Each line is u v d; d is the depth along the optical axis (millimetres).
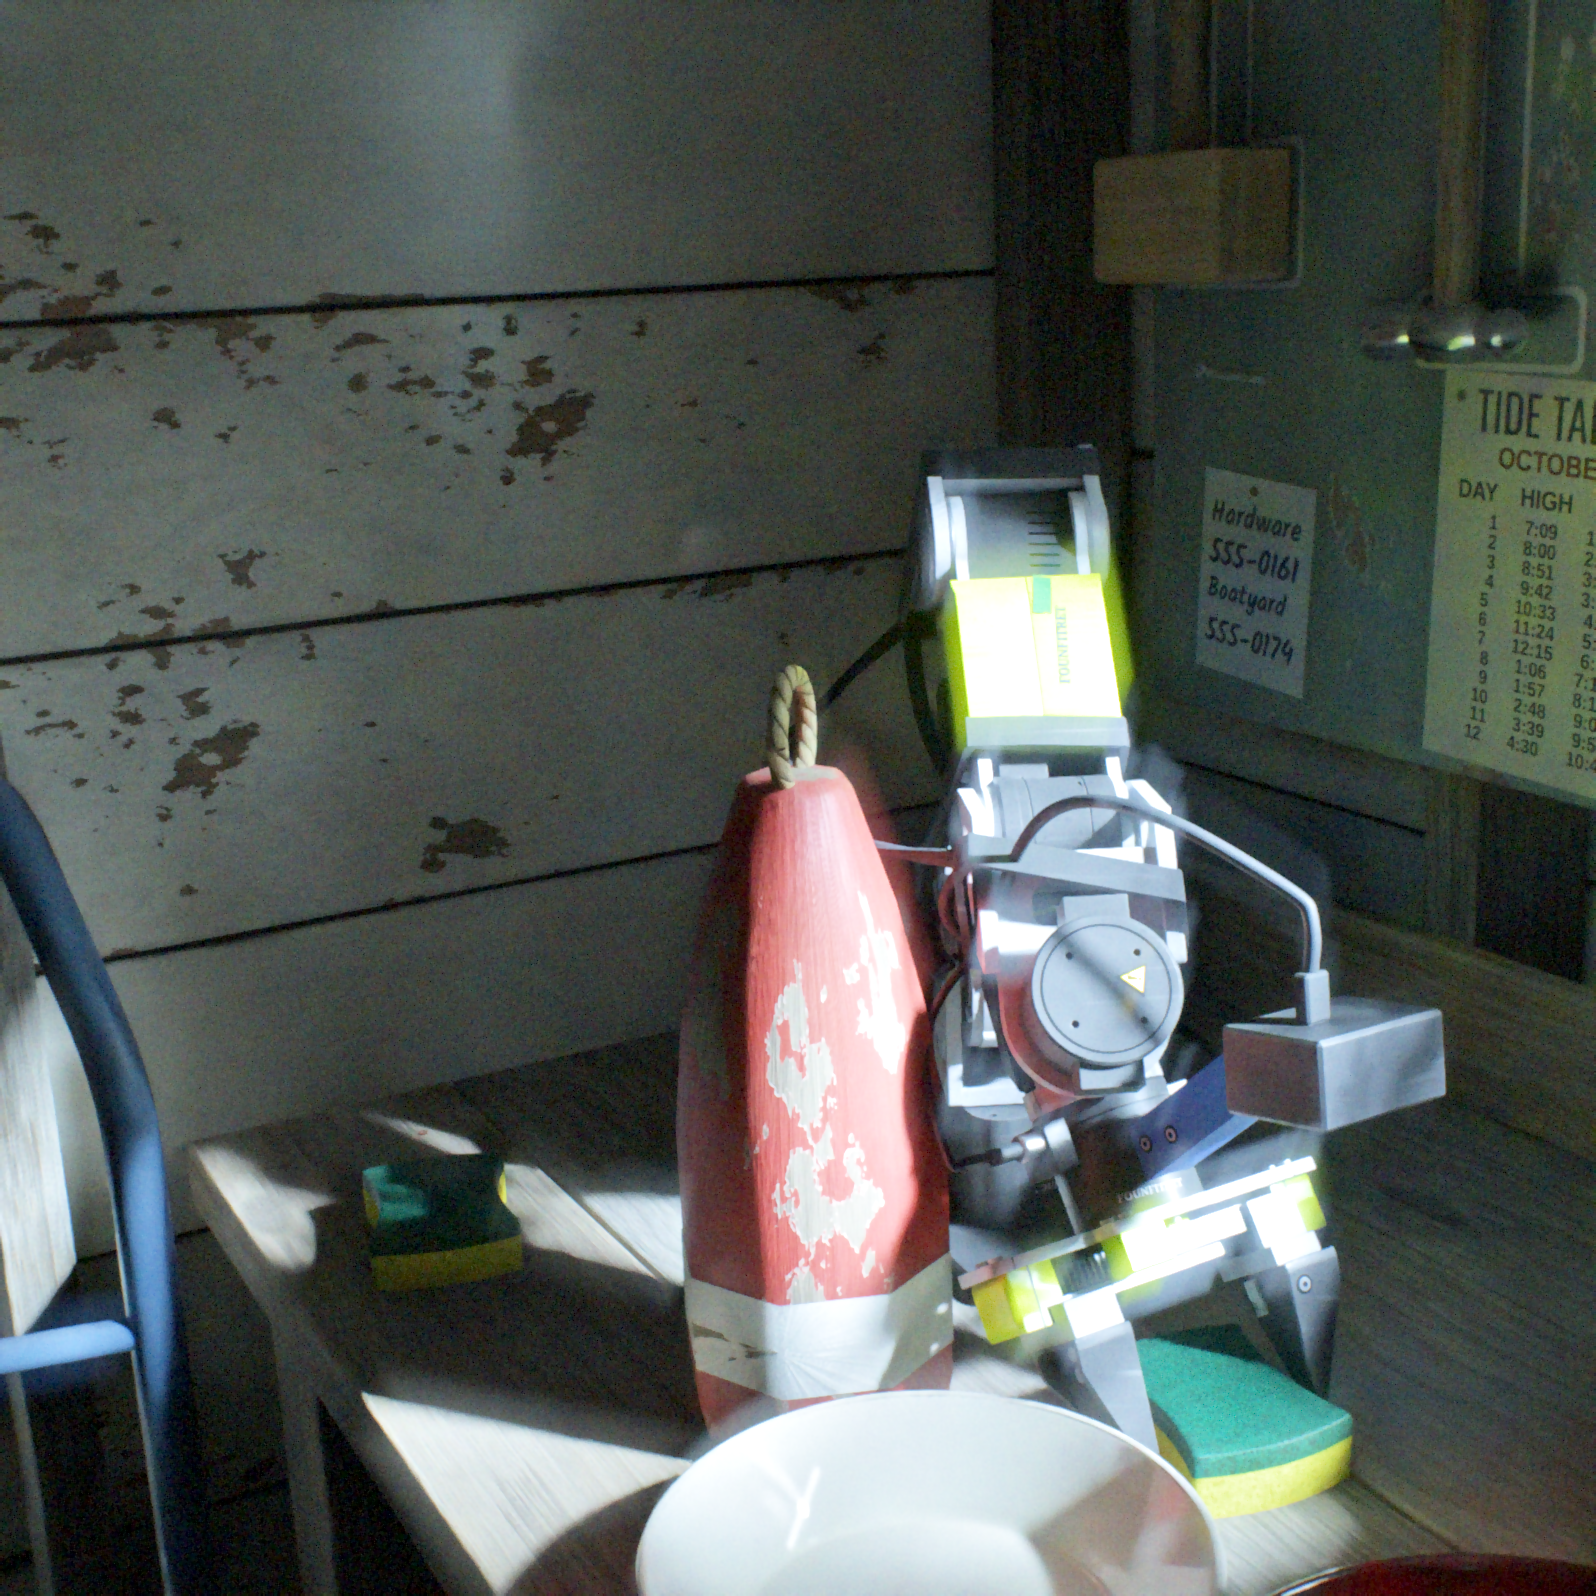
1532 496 1034
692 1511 746
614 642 1352
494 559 1302
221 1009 1274
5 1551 1281
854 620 1435
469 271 1255
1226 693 1263
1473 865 1126
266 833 1266
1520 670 1058
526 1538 790
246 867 1265
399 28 1206
